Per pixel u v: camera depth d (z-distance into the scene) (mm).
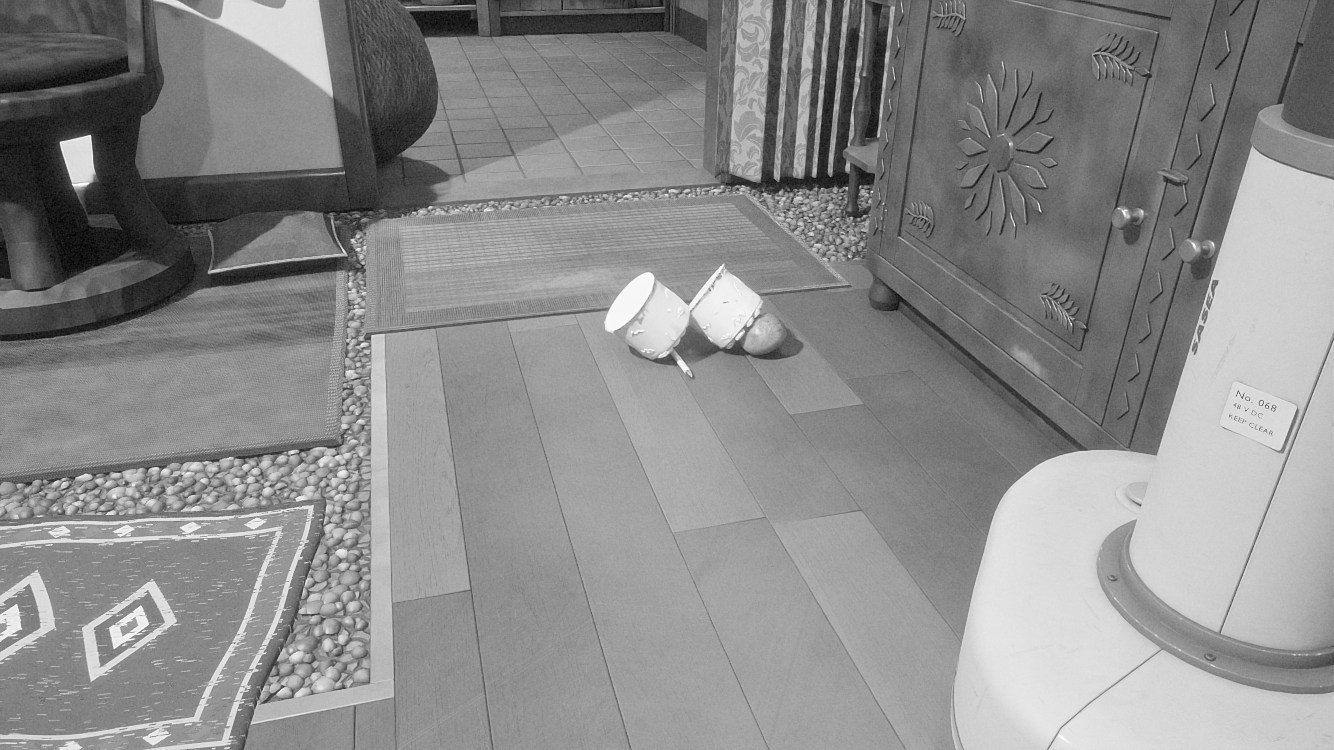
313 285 1845
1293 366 554
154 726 899
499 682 964
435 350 1618
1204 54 981
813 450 1356
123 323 1684
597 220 2204
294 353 1590
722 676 975
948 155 1473
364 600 1082
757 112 2309
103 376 1511
